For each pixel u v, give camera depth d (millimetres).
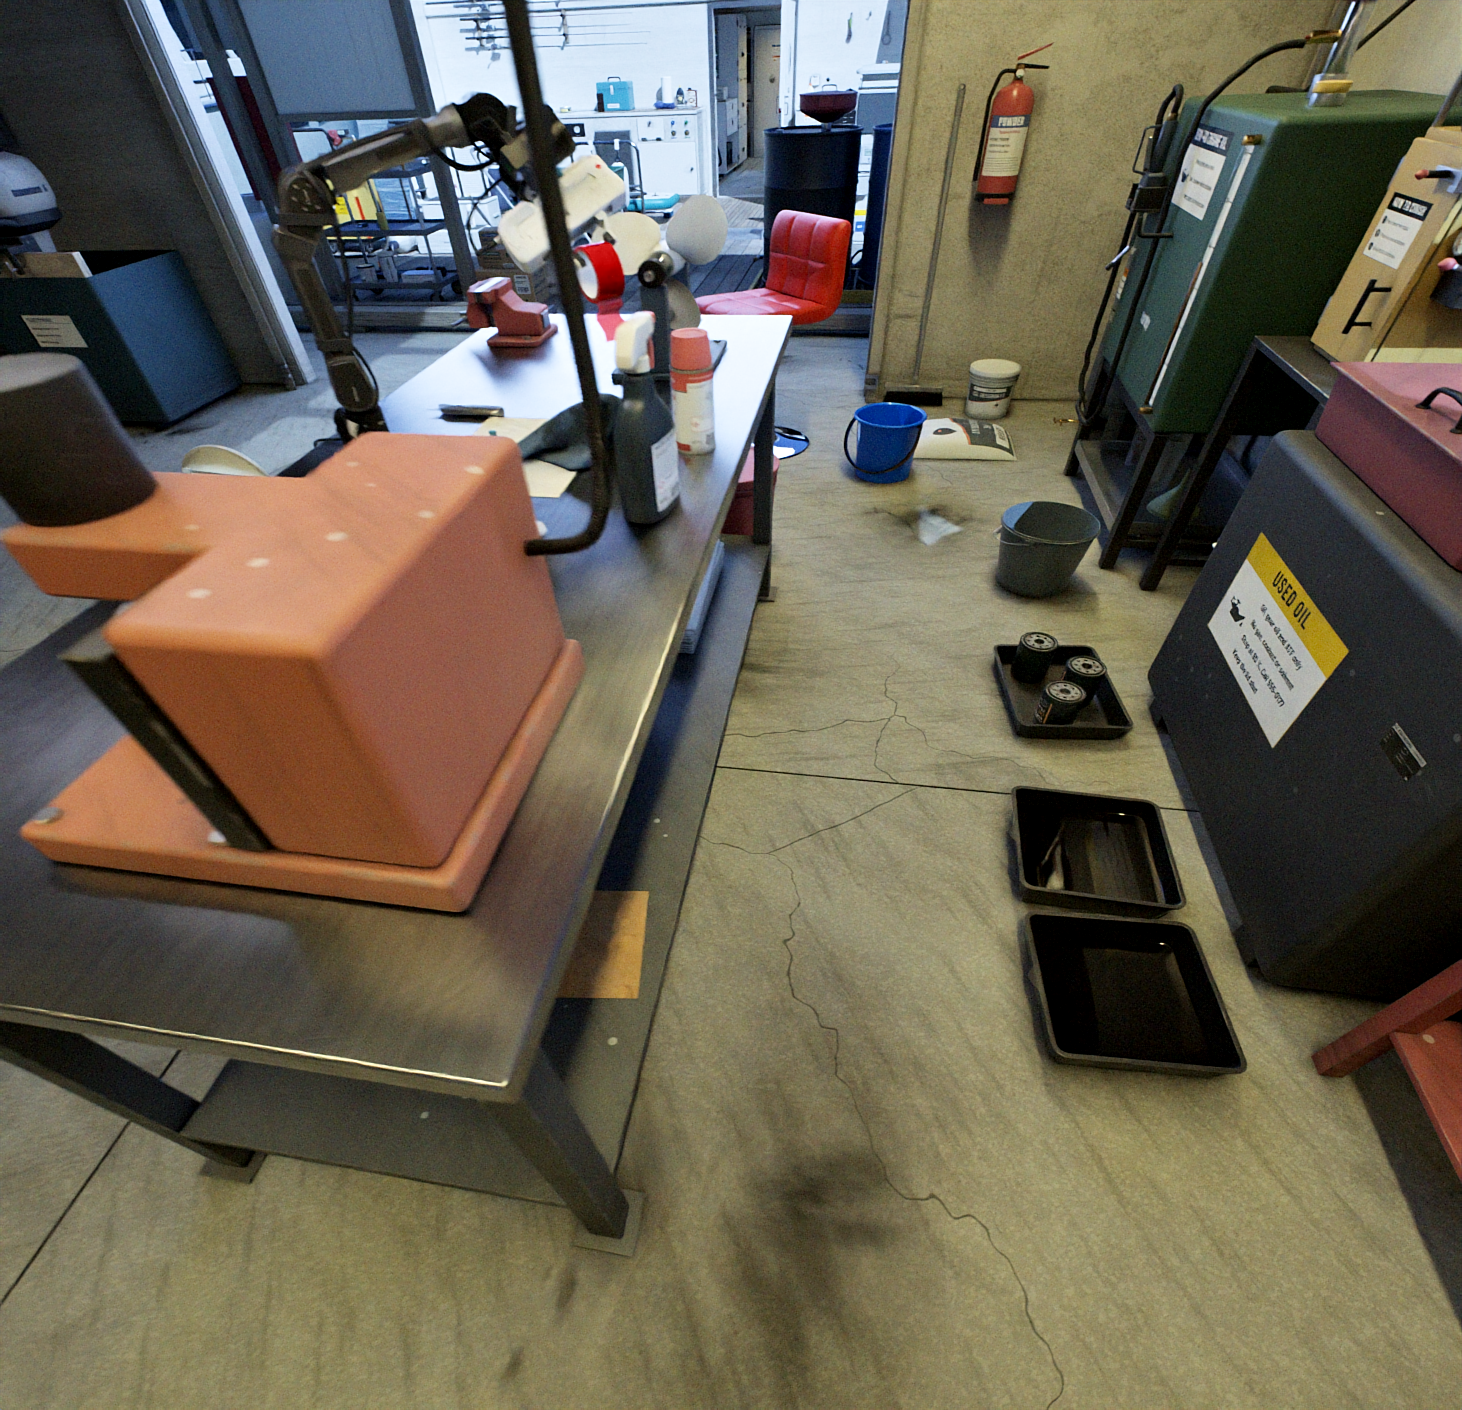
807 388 3971
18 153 3648
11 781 751
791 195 4632
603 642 891
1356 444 1347
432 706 545
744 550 2308
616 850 1463
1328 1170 1201
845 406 3759
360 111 4651
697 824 1504
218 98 4759
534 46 421
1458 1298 1076
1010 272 3354
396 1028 546
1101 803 1699
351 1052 534
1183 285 2094
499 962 583
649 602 952
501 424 1424
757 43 10906
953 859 1678
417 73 4432
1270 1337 1052
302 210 1050
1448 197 1411
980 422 3307
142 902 636
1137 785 1822
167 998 570
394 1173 1053
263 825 576
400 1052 533
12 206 3218
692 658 1911
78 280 3342
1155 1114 1272
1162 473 2798
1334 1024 1375
